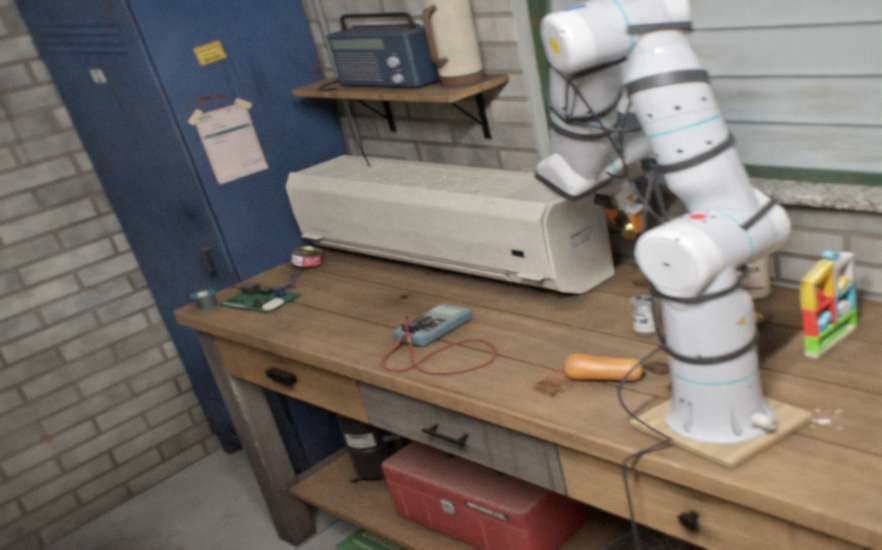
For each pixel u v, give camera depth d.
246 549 2.739
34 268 2.695
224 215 2.470
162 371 3.045
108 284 2.854
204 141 2.385
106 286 2.852
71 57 2.459
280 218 2.595
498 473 2.245
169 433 3.114
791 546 1.444
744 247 1.368
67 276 2.764
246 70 2.429
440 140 2.473
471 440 1.853
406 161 2.436
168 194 2.521
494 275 2.156
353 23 2.457
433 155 2.520
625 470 1.513
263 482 2.623
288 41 2.498
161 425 3.087
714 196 1.389
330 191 2.370
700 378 1.460
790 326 1.844
